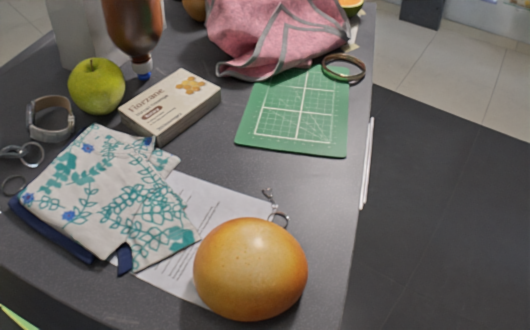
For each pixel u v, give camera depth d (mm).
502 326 858
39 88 542
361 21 711
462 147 1621
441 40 2488
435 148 1637
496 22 2353
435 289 1038
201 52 632
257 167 414
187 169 412
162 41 665
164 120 453
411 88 2052
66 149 410
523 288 959
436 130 1742
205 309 268
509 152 1548
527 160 1485
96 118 487
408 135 1731
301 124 470
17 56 622
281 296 247
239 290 243
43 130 425
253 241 271
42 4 3175
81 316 266
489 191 1374
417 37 2539
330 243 323
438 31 2597
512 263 1059
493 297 961
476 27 2463
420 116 1843
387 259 1173
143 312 262
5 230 321
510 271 1032
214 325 255
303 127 465
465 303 967
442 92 1999
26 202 335
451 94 1976
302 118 480
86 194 355
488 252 1124
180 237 328
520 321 854
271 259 259
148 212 348
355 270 1149
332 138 445
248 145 442
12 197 349
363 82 546
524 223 1198
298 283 259
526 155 1513
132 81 562
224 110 503
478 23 2444
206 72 581
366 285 1092
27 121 430
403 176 1513
